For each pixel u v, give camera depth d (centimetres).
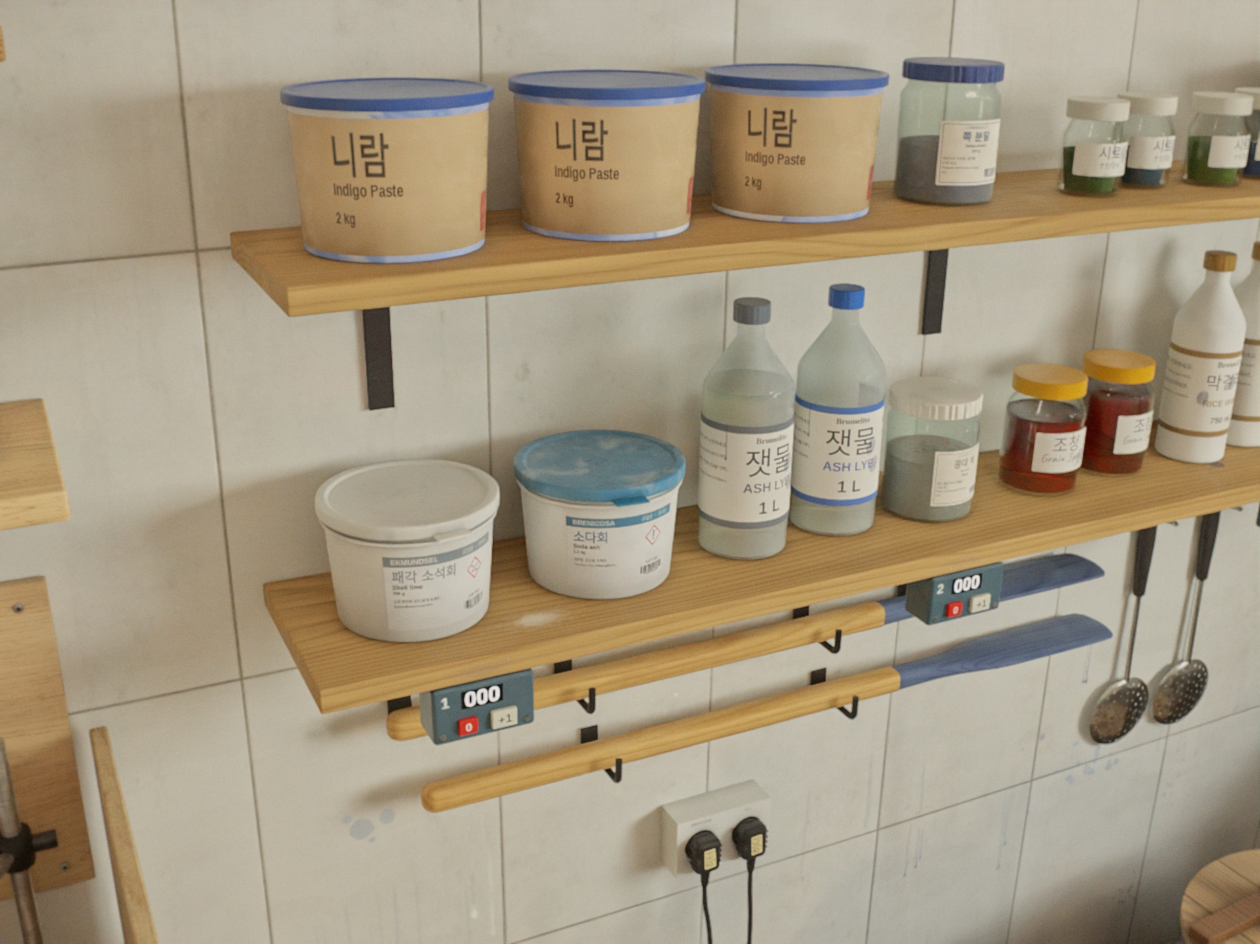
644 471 119.8
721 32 124.7
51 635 114.3
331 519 109.6
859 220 117.8
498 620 116.6
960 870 180.4
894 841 172.6
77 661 117.9
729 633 149.0
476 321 123.7
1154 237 157.2
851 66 123.3
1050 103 144.0
